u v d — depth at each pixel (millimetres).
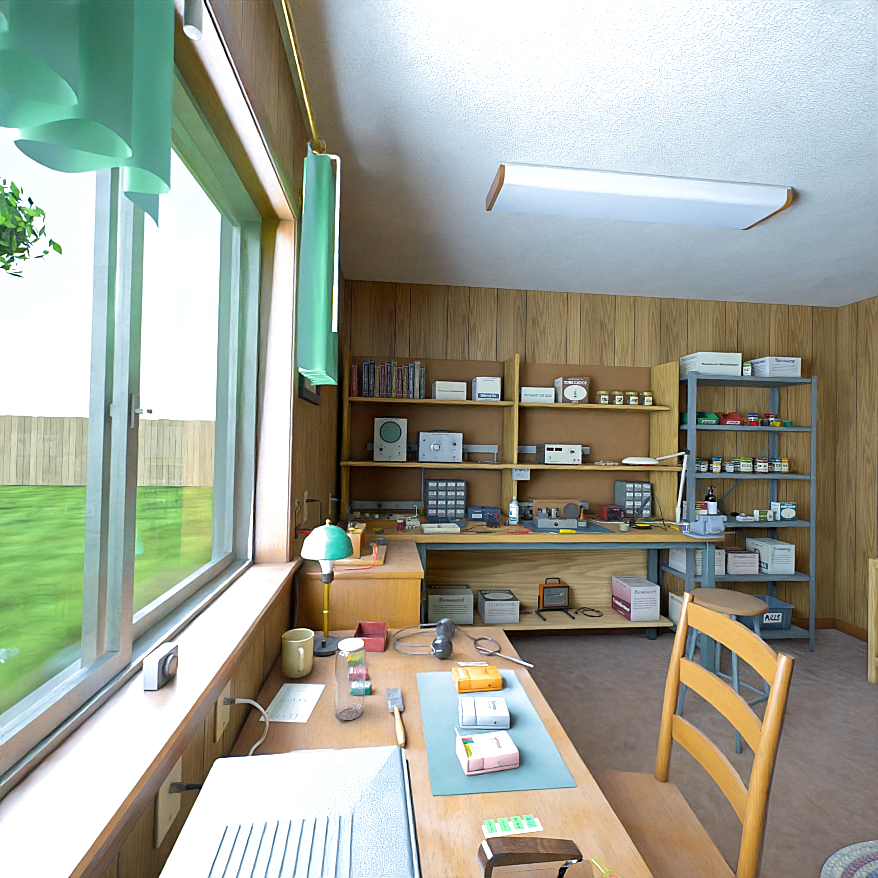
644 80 1375
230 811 492
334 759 574
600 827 741
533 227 2328
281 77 1256
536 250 2606
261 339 1451
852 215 2147
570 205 1957
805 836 1633
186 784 669
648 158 1749
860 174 1826
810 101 1446
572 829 736
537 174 1800
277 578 1291
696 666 1203
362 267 2920
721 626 1150
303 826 475
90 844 446
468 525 2748
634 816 1133
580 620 2981
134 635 847
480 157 1763
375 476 3125
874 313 3278
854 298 3331
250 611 1044
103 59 269
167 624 930
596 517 3127
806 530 3498
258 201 1354
